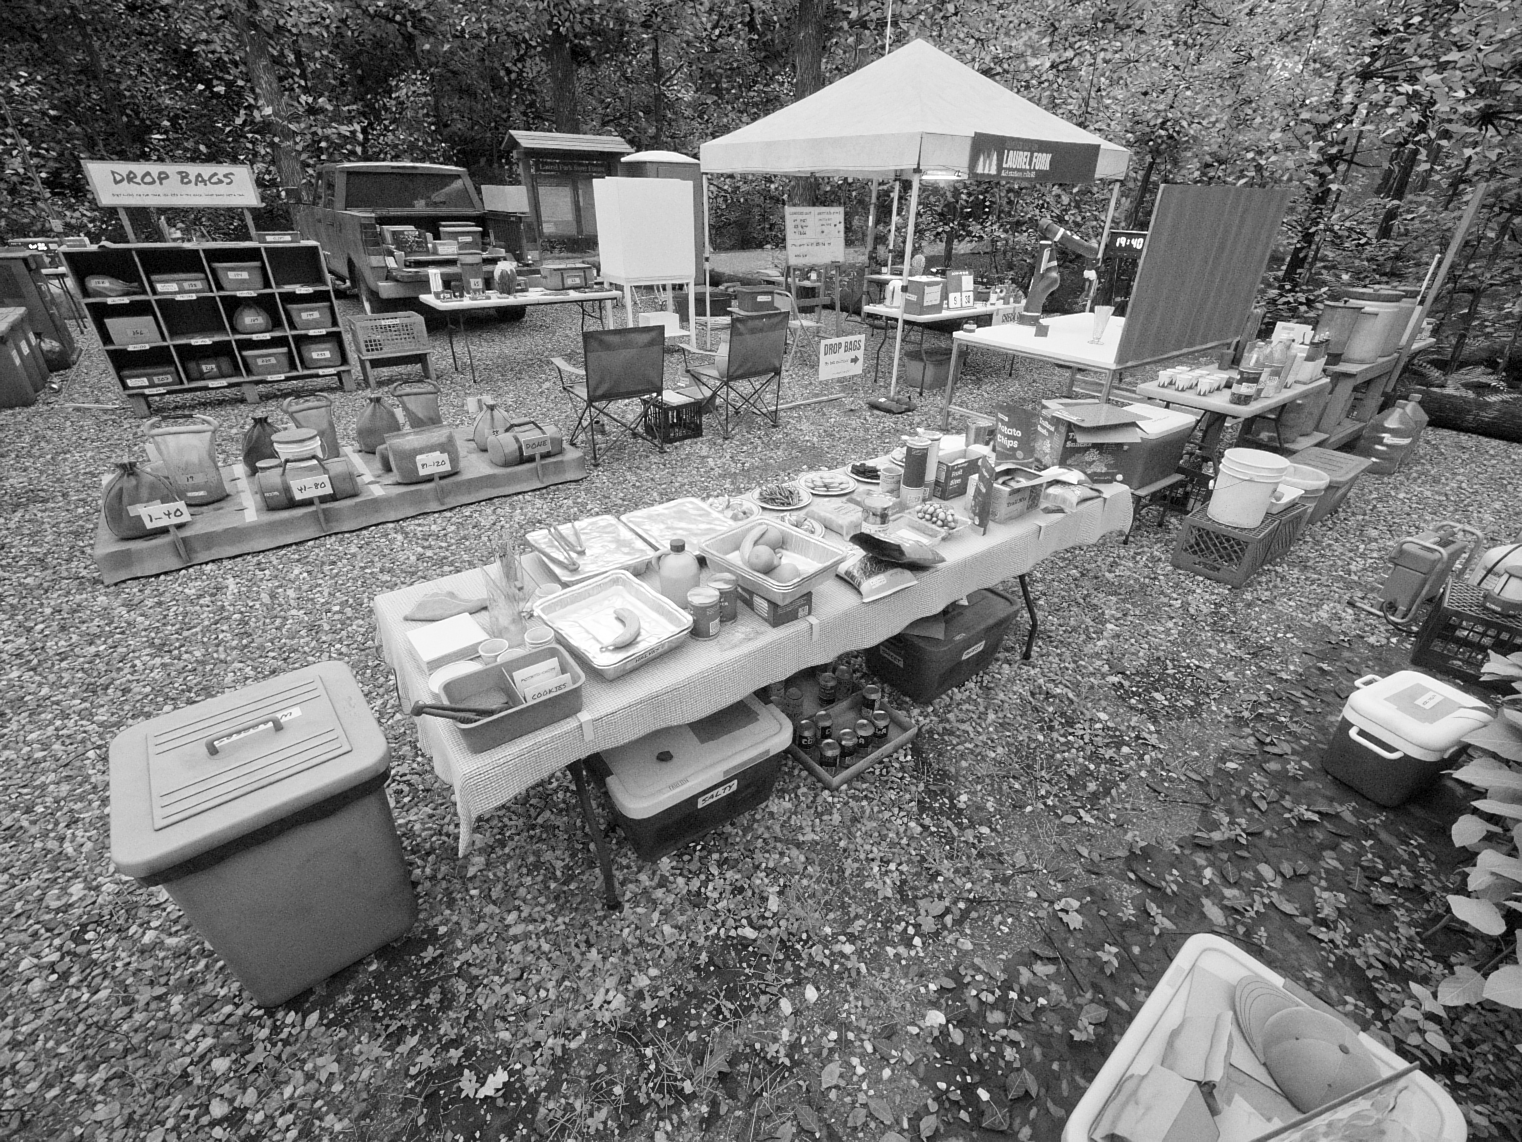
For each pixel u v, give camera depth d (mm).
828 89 6748
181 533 3398
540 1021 1561
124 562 3270
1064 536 2394
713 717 2064
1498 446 5462
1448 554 3039
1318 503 4003
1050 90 13752
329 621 3003
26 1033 1534
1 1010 1582
